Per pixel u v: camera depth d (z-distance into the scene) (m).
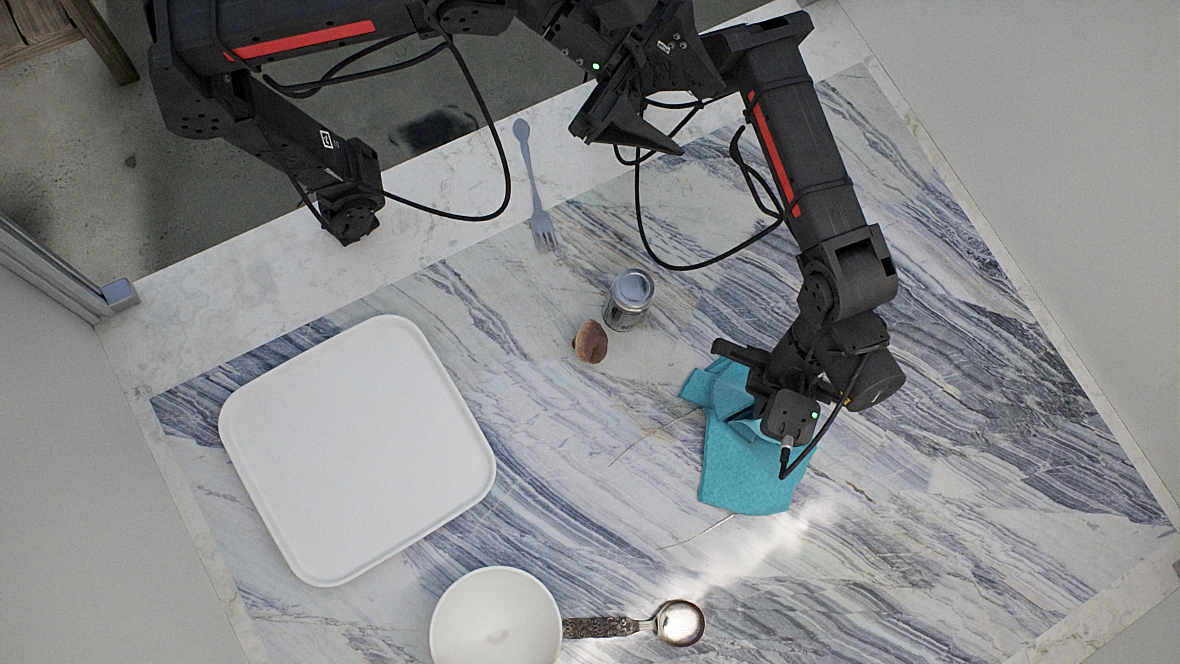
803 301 0.819
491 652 0.982
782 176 0.803
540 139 1.185
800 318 0.866
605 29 0.732
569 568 1.040
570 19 0.736
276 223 1.105
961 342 1.188
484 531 1.038
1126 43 0.927
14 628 0.539
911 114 1.275
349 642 0.986
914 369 1.168
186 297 1.065
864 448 1.129
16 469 0.653
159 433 1.019
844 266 0.774
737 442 1.078
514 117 1.188
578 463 1.075
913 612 1.081
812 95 0.791
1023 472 1.150
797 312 1.167
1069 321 1.192
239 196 1.869
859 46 1.295
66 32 1.699
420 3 0.692
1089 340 1.175
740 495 1.070
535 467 1.066
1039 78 1.050
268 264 1.089
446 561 1.024
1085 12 0.954
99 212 1.820
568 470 1.071
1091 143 1.027
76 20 1.673
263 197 1.876
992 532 1.122
